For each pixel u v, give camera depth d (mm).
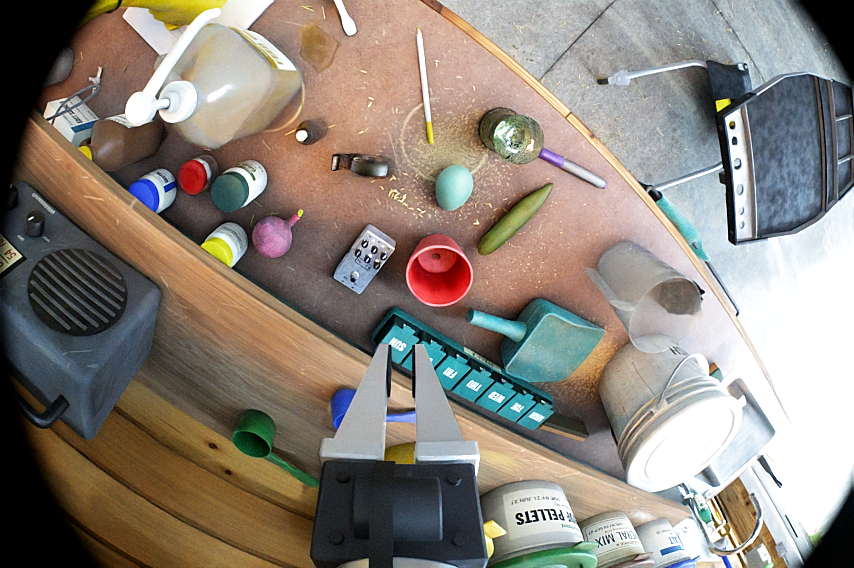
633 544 536
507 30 1306
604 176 689
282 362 401
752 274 1899
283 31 530
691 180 1623
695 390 651
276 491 451
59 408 200
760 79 1371
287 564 373
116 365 266
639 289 806
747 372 981
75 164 273
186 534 311
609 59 1365
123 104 534
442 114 624
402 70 585
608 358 887
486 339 832
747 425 1384
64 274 240
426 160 659
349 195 676
